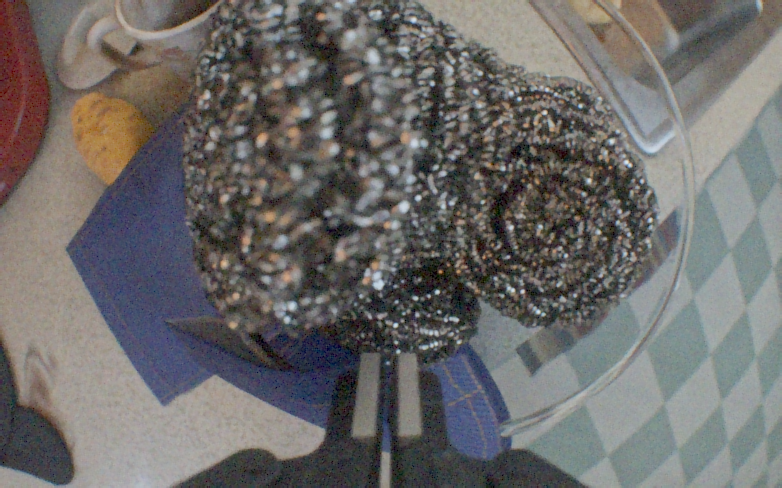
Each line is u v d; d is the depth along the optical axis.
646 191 0.121
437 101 0.115
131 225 0.238
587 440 1.127
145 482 0.258
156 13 0.206
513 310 0.159
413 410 0.091
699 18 0.357
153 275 0.253
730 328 1.103
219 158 0.083
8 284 0.265
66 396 0.261
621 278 0.137
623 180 0.126
